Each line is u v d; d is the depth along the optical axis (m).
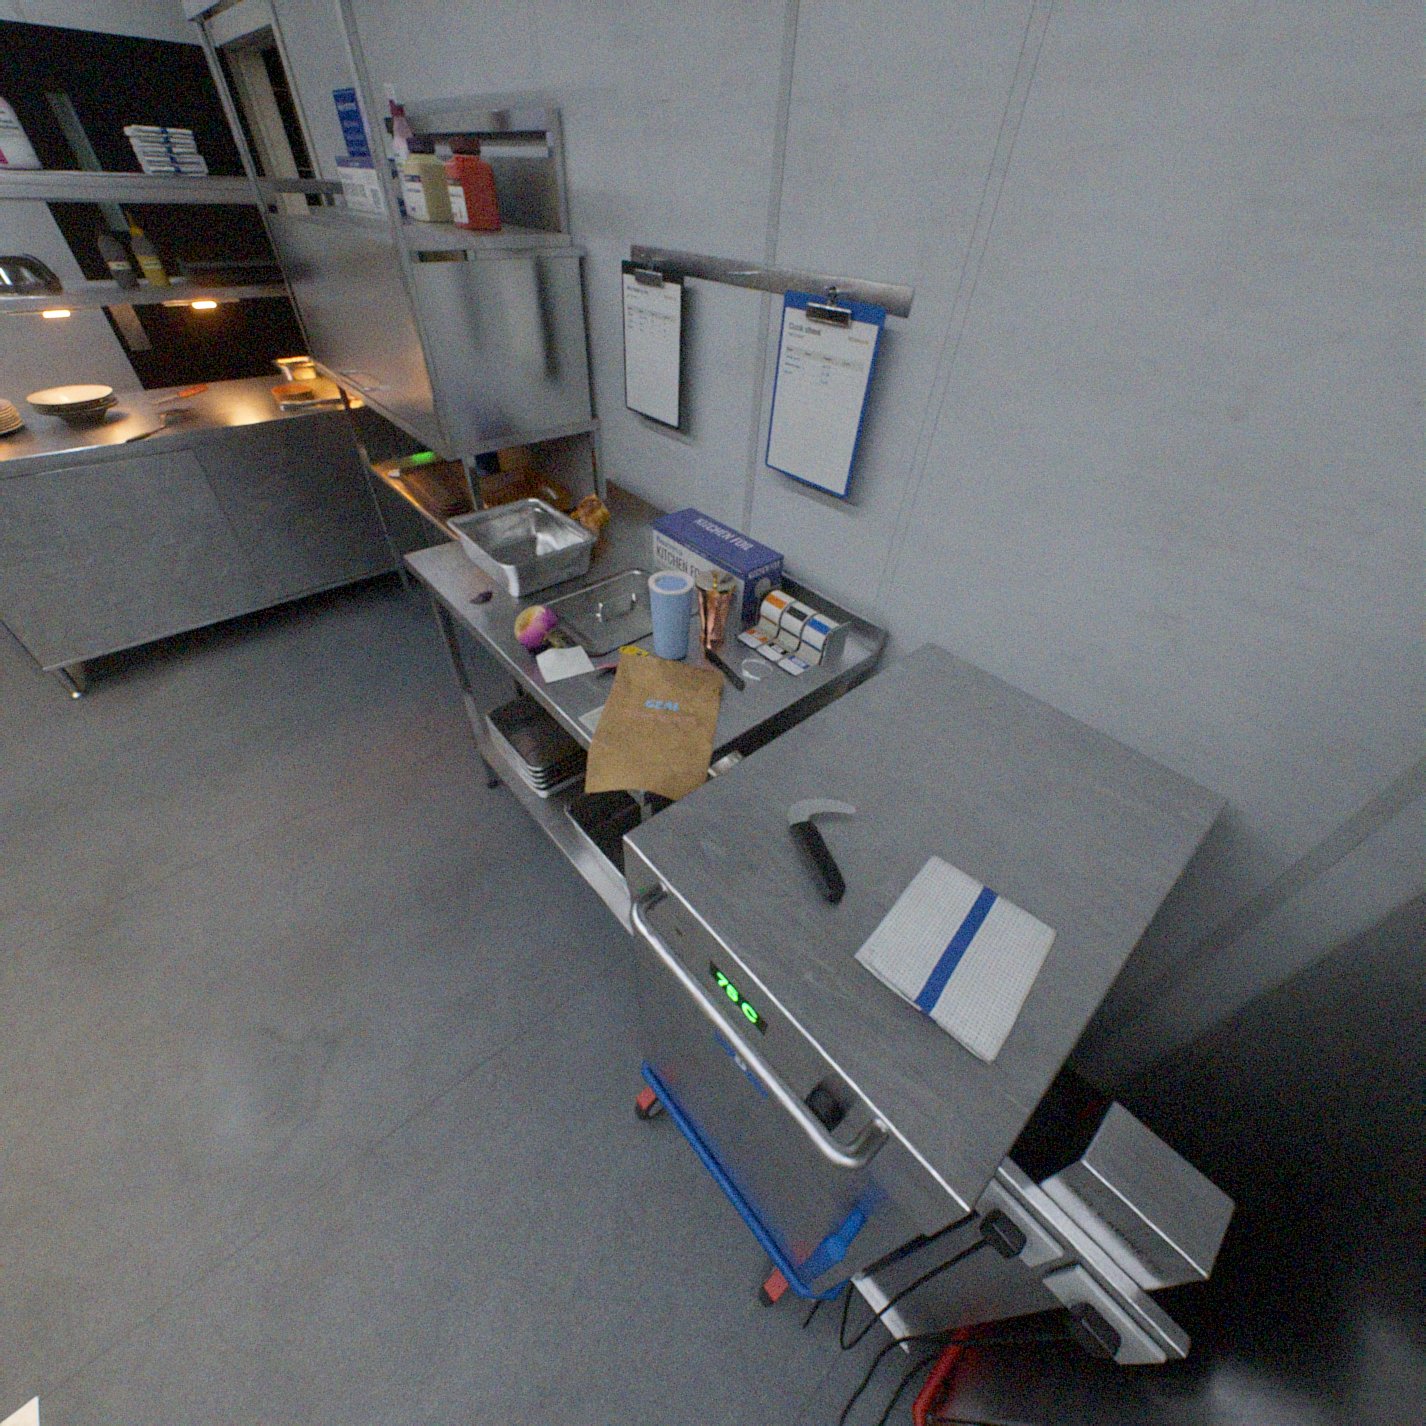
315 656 2.680
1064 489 0.932
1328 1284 0.481
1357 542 0.718
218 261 2.353
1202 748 0.936
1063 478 0.926
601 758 1.047
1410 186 0.590
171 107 2.819
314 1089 1.434
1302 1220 0.554
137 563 2.299
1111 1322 0.587
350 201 1.886
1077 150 0.761
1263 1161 0.668
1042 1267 0.657
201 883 1.827
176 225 3.012
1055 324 0.853
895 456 1.122
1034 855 0.803
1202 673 0.895
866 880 0.765
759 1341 1.149
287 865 1.884
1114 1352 0.572
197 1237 1.230
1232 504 0.790
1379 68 0.577
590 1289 1.194
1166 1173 0.562
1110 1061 1.337
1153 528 0.866
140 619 2.395
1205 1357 0.542
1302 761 0.847
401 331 1.464
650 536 1.691
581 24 1.252
